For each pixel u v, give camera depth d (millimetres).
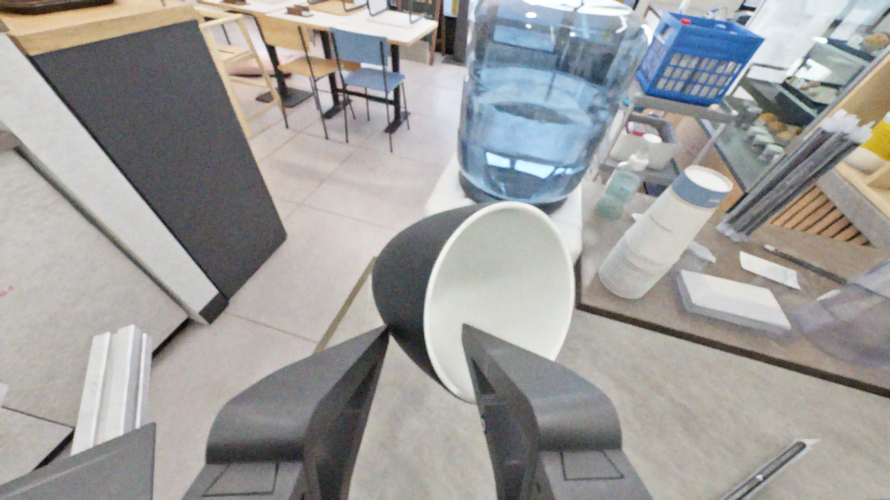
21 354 835
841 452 410
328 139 2549
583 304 552
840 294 625
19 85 698
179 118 1048
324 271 1646
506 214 145
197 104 1092
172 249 1136
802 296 611
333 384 76
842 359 521
